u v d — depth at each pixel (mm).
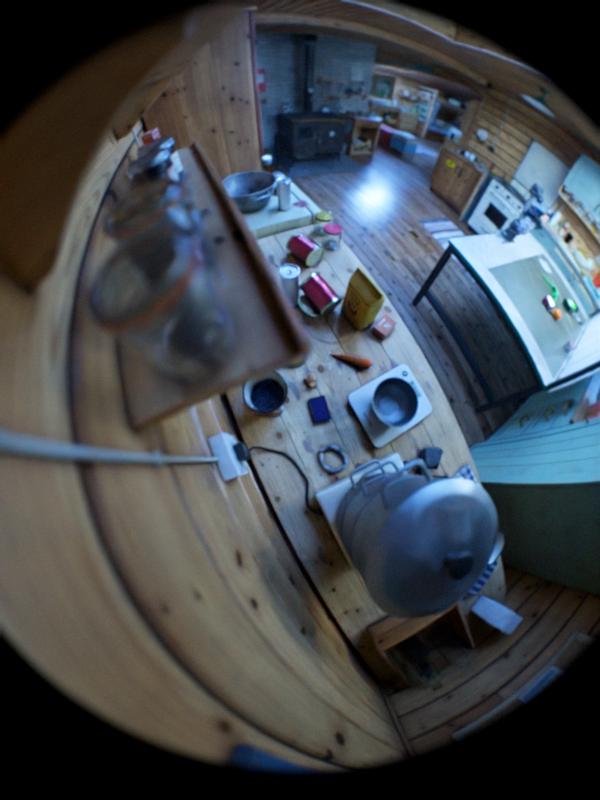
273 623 229
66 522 75
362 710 147
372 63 1074
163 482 212
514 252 1130
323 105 1750
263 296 231
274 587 327
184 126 577
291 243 809
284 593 349
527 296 999
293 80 1373
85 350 156
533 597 358
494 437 1223
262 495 646
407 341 773
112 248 242
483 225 1908
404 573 235
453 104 2321
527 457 718
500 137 1057
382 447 673
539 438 762
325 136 2043
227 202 269
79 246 156
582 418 585
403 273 1857
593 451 352
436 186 2250
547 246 1241
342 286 833
